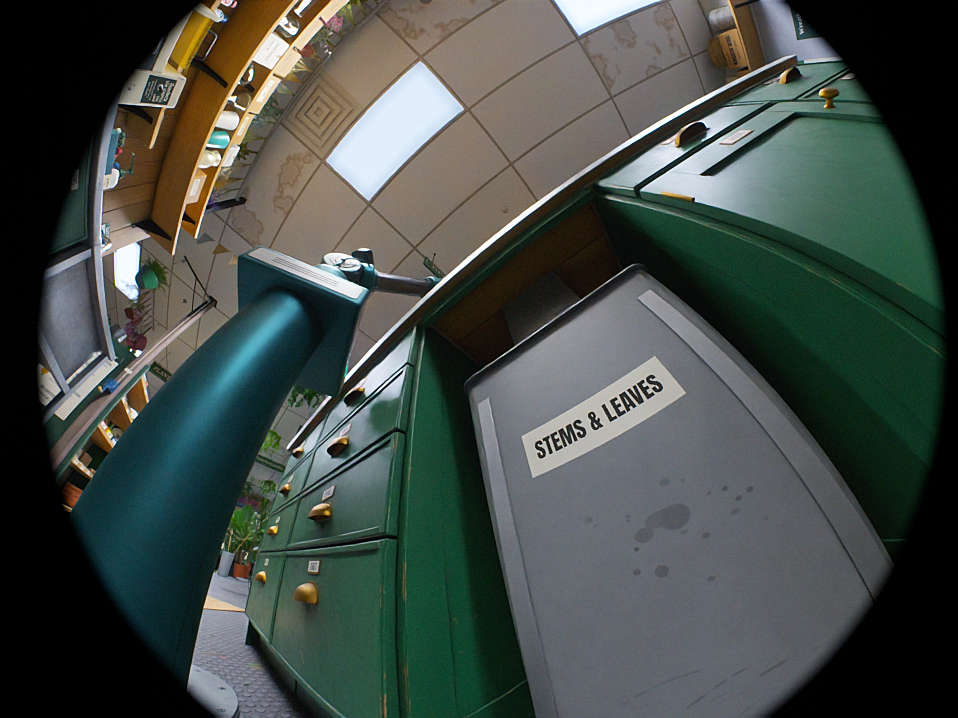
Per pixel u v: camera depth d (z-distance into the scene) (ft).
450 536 0.975
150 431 0.377
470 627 0.693
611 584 0.507
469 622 0.708
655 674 0.275
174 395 0.502
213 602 1.797
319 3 1.348
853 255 0.239
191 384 0.570
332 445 1.648
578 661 0.398
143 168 1.313
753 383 0.532
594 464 0.770
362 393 1.949
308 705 0.481
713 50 2.976
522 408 1.119
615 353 0.956
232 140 2.413
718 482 0.487
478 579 0.908
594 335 1.077
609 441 0.782
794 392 0.625
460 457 1.409
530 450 0.963
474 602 0.800
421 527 0.882
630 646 0.362
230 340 0.796
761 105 0.659
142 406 4.112
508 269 1.884
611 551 0.569
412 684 0.386
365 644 0.489
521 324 1.790
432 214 6.638
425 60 3.791
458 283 1.901
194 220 2.981
